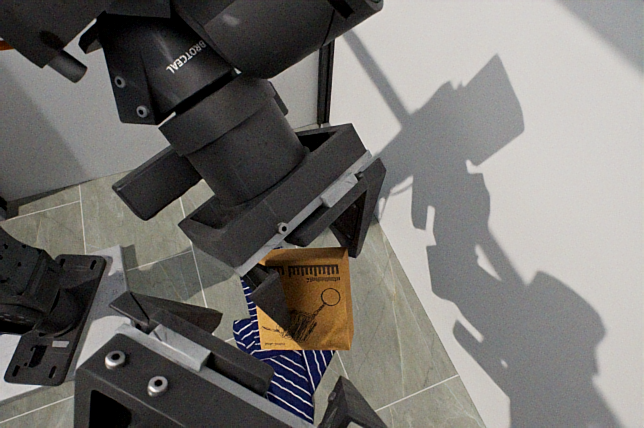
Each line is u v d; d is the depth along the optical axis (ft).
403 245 2.067
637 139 0.790
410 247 1.990
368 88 1.911
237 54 0.530
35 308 1.519
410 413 1.800
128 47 0.566
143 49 0.564
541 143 1.020
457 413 1.807
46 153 2.126
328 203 0.692
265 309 0.726
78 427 0.501
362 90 1.984
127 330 0.501
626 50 0.761
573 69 0.876
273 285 0.680
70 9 0.459
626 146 0.815
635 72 0.757
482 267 1.438
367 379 1.868
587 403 1.136
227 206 0.716
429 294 1.940
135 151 2.335
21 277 1.412
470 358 1.731
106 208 2.295
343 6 0.514
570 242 1.025
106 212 2.281
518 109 1.059
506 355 1.458
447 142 1.416
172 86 0.587
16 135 1.979
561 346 1.169
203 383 0.474
